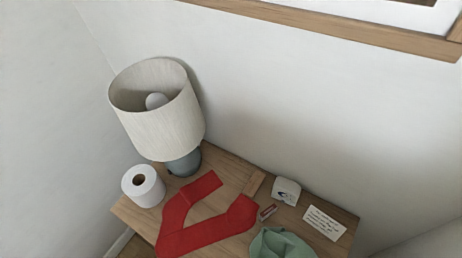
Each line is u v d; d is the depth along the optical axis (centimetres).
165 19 54.4
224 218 72.3
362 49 35.1
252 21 42.0
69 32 74.6
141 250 143.7
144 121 51.4
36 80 72.1
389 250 71.4
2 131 69.9
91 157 100.6
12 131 72.1
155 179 71.5
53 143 84.3
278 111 55.8
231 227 70.5
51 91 76.9
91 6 67.9
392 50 33.0
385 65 34.9
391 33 30.0
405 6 28.1
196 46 55.2
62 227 102.3
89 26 77.3
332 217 69.8
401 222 60.6
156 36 61.0
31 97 72.8
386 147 45.8
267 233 65.6
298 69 44.0
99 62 86.8
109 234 131.4
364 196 61.3
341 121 47.3
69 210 101.9
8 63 64.9
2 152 72.1
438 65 31.2
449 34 27.0
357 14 31.5
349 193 64.1
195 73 63.3
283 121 57.5
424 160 43.2
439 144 39.3
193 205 76.0
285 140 62.7
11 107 69.5
